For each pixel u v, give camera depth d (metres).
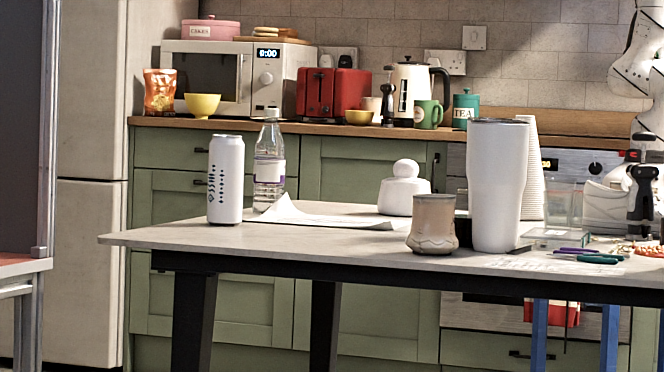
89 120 4.806
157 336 4.921
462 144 4.475
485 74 5.050
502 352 4.494
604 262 2.241
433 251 2.259
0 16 2.310
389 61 5.158
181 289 2.419
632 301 2.153
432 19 5.100
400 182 2.952
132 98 4.871
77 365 5.073
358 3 5.183
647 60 3.873
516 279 2.207
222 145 2.595
